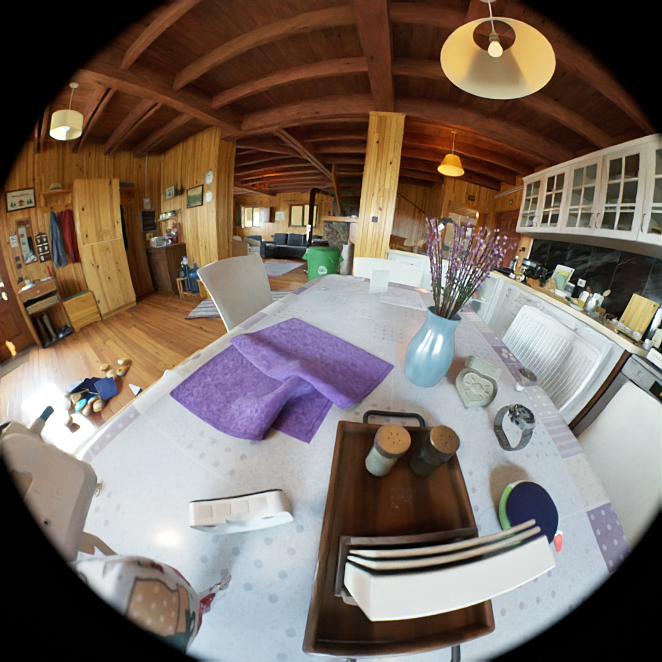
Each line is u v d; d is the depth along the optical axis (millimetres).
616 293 653
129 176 1482
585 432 255
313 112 1385
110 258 1446
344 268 4409
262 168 3373
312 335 477
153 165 1788
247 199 6712
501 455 201
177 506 110
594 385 564
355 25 393
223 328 1821
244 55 571
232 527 96
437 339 299
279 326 500
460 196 2979
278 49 582
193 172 1921
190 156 1804
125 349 1191
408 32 396
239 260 913
